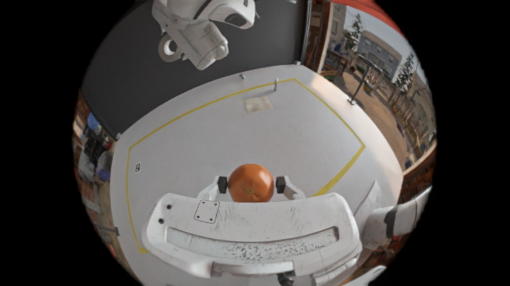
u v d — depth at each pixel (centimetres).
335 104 53.6
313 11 83.7
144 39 20.7
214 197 12.2
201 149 39.6
